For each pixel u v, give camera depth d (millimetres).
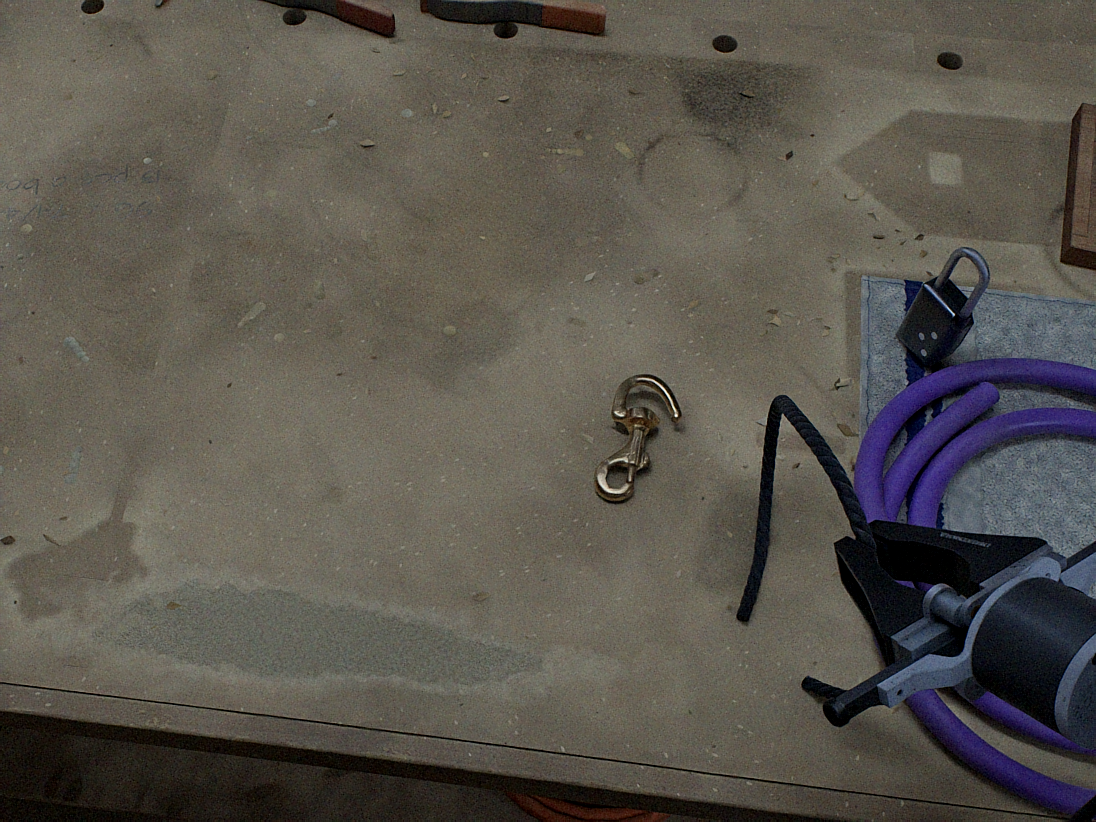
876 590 528
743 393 802
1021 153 886
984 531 742
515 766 694
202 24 993
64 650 742
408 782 1391
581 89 937
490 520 769
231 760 1414
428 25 979
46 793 1408
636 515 765
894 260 846
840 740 691
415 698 716
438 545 762
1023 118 902
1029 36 941
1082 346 800
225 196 906
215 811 1388
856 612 727
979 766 667
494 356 827
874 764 684
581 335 831
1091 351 798
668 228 870
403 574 754
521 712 708
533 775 691
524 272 859
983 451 767
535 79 945
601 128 918
